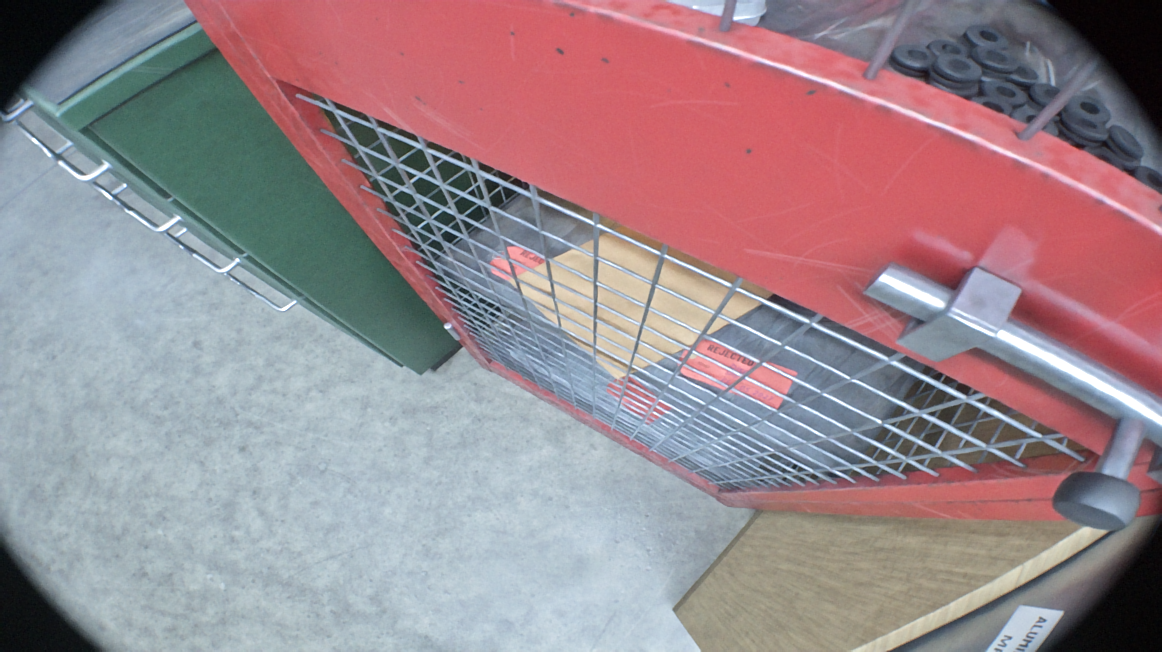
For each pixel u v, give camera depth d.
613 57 0.153
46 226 1.448
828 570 0.570
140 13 0.358
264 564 1.000
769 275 0.215
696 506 1.035
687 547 1.000
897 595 0.421
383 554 1.008
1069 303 0.137
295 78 0.293
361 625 0.944
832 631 0.456
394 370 1.191
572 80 0.173
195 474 1.089
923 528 0.475
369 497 1.061
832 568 0.566
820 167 0.149
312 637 0.933
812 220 0.171
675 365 0.596
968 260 0.147
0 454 1.110
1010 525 0.368
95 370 1.212
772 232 0.189
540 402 1.145
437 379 1.178
